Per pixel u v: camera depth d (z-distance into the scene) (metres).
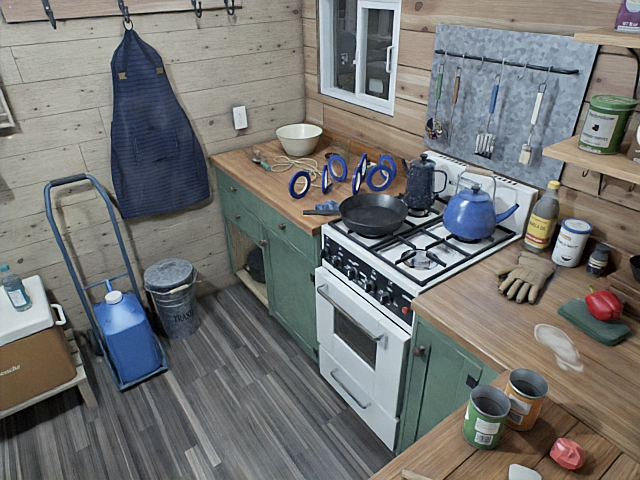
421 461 0.868
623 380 1.025
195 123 2.214
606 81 1.249
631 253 1.331
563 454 0.840
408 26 1.759
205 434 1.915
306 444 1.865
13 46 1.663
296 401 2.051
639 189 1.270
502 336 1.155
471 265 1.440
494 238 1.580
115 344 1.976
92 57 1.830
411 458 0.874
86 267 2.199
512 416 0.911
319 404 2.034
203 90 2.166
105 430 1.942
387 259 1.435
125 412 2.019
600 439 0.900
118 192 2.063
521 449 0.885
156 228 2.334
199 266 2.603
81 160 1.974
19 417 2.009
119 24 1.836
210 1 1.990
